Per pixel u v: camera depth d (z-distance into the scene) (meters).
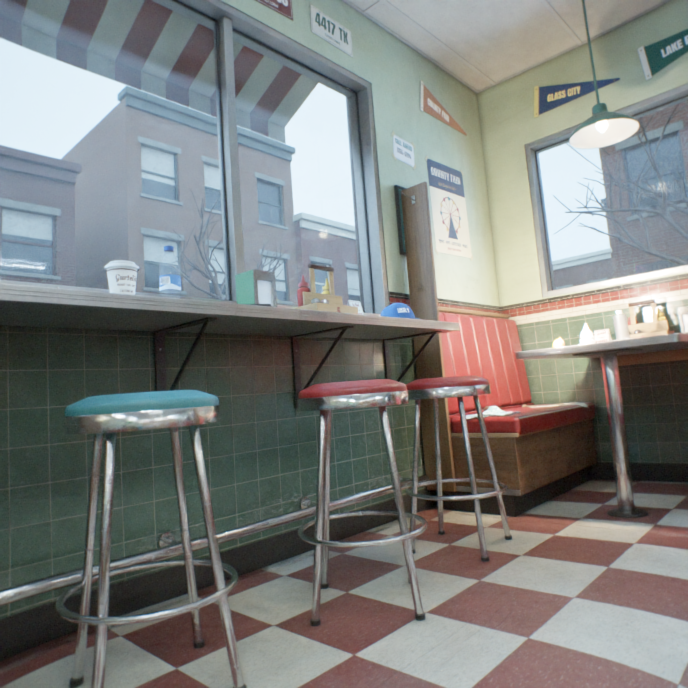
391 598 1.647
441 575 1.817
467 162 3.693
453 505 2.762
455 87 3.716
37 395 1.563
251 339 2.153
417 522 2.566
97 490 1.287
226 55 2.311
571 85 3.468
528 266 3.631
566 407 2.999
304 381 2.329
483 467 2.645
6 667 1.380
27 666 1.367
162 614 1.055
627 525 2.216
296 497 2.211
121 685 1.225
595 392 3.302
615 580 1.632
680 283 3.006
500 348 3.418
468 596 1.614
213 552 1.193
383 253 2.878
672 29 3.087
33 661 1.388
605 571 1.716
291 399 2.262
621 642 1.256
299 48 2.611
